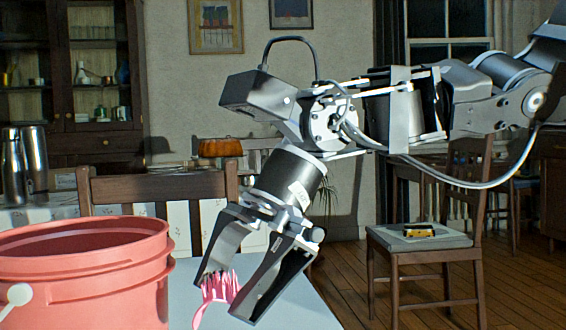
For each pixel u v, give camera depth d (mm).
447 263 2538
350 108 495
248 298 434
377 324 2483
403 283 3065
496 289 2902
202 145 2380
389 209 4072
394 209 3940
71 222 556
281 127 493
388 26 3950
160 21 3826
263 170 487
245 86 447
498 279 3070
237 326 747
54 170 2112
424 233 2219
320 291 2989
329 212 3345
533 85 508
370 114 519
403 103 493
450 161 2501
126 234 558
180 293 900
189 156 3928
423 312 2610
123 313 432
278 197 465
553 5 4009
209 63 3900
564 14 540
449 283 2547
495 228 4340
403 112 493
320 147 487
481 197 2161
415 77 502
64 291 407
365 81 503
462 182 495
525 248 3725
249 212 515
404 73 492
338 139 497
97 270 411
